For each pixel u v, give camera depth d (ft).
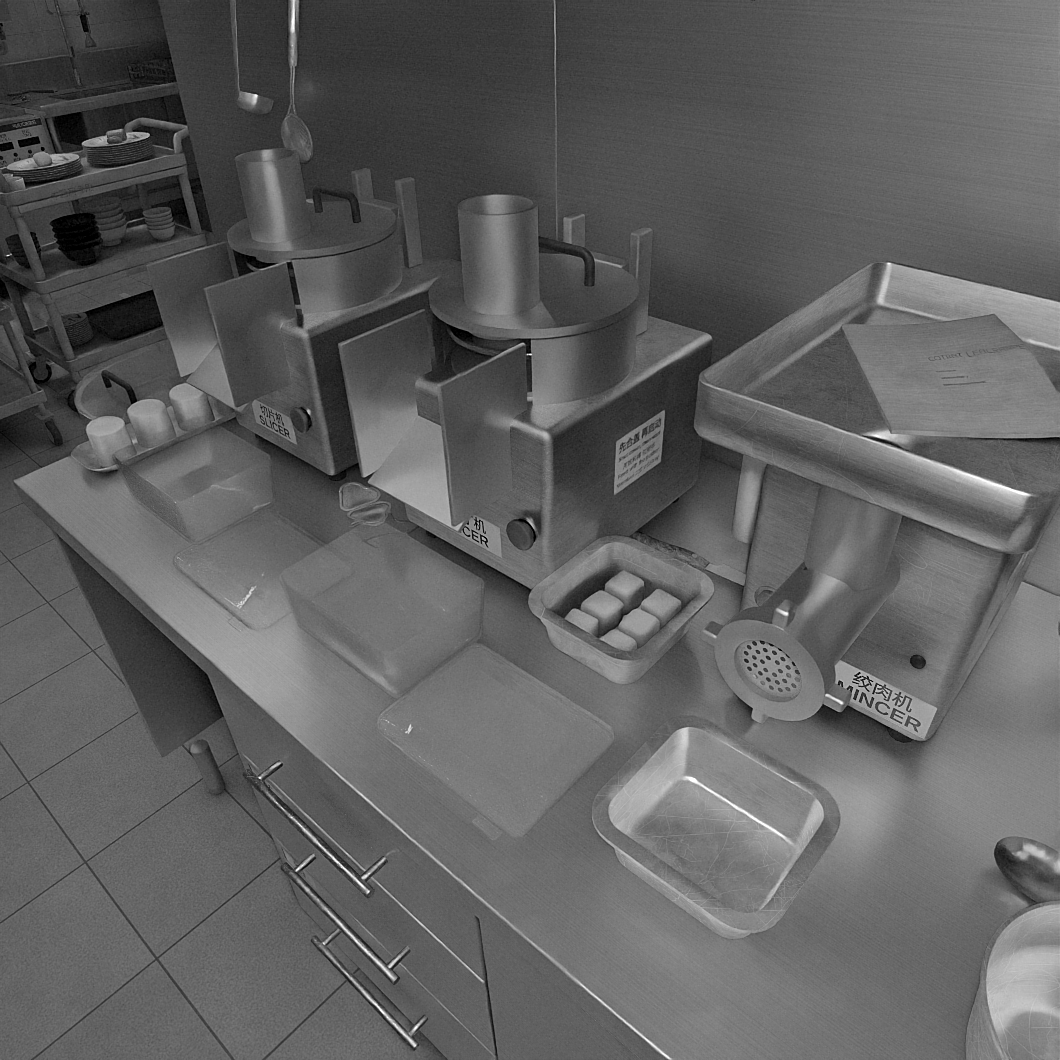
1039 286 2.740
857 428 2.111
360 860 3.193
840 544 2.084
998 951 1.820
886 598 2.273
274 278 3.424
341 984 4.741
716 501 3.787
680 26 3.148
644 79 3.359
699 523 3.653
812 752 2.638
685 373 3.253
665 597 3.075
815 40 2.845
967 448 2.021
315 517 3.766
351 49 4.412
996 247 2.775
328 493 3.923
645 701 2.833
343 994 4.694
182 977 4.780
